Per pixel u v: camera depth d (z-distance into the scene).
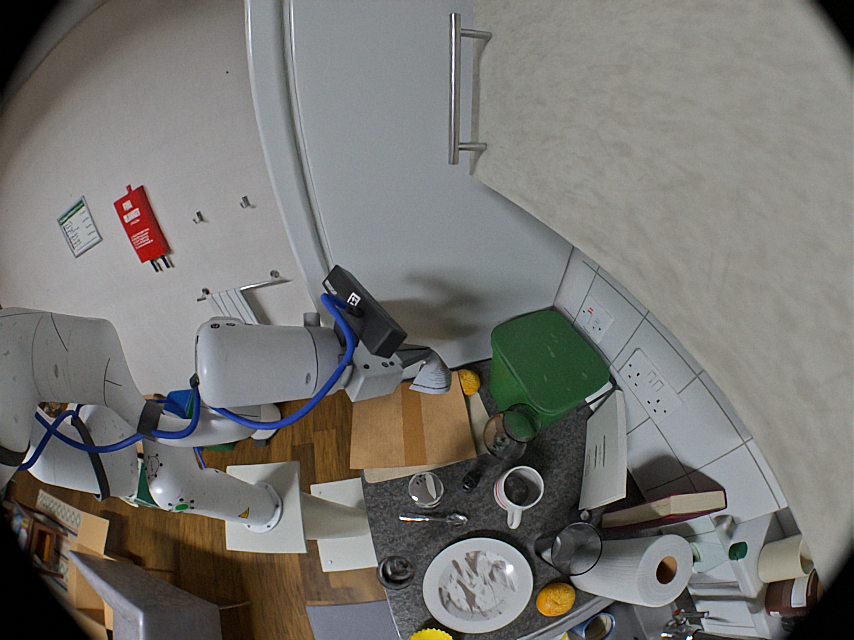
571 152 0.143
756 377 0.052
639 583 0.128
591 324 0.526
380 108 0.270
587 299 0.527
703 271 0.078
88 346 0.080
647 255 0.109
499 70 0.182
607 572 0.189
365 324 0.217
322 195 0.324
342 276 0.256
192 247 0.732
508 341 0.483
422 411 0.568
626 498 0.369
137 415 0.109
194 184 0.601
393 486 0.440
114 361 0.104
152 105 0.347
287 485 0.428
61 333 0.057
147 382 1.026
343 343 0.244
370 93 0.253
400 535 0.362
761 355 0.050
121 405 0.098
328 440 1.295
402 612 0.239
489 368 0.668
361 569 0.769
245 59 0.421
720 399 0.230
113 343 0.109
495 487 0.397
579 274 0.551
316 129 0.263
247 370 0.160
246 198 0.715
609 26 0.070
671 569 0.128
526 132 0.181
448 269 0.477
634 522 0.255
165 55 0.261
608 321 0.473
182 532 0.633
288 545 0.324
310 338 0.218
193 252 0.746
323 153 0.287
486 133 0.244
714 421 0.236
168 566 0.411
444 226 0.415
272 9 0.135
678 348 0.317
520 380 0.416
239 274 0.886
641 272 0.115
